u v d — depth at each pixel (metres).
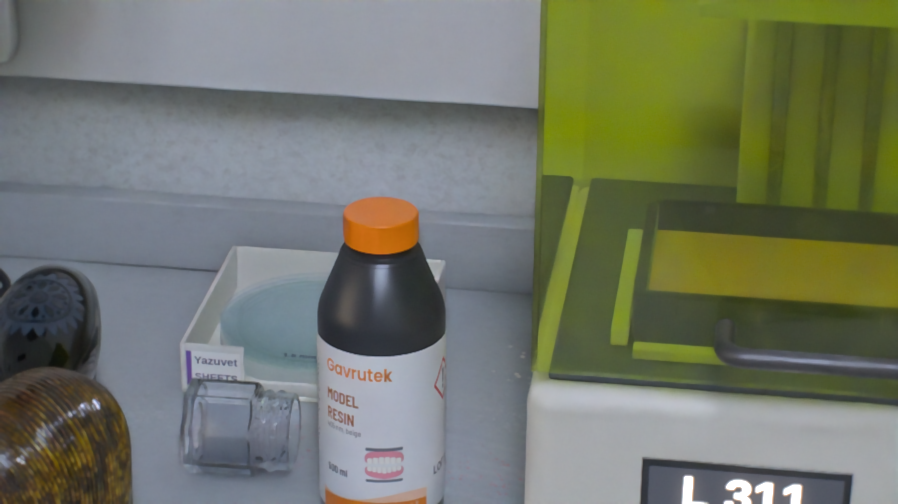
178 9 1.475
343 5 1.458
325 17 1.463
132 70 1.498
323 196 1.569
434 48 1.461
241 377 1.419
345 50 1.470
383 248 1.208
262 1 1.464
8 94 1.570
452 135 1.536
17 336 1.302
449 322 1.518
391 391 1.227
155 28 1.483
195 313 1.527
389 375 1.223
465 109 1.527
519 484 1.334
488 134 1.532
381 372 1.222
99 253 1.589
